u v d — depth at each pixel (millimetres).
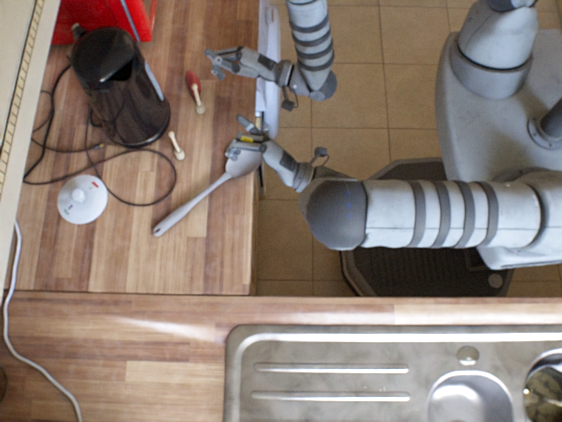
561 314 1055
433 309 1064
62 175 1175
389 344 1046
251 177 1167
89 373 1032
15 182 651
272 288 1999
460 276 1738
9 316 1071
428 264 1752
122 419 1002
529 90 1064
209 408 1008
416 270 1746
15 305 1078
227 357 1036
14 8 629
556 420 1127
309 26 980
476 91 1056
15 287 1091
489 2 955
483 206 710
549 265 2010
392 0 2439
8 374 1032
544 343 1041
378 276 1743
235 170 1165
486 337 1043
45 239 1126
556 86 1067
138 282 1092
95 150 1194
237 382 1022
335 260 2031
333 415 1002
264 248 2051
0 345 1051
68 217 998
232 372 1026
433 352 1040
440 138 1093
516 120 1041
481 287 1725
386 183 724
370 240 713
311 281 2006
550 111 975
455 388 1121
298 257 2037
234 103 1228
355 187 704
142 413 1006
